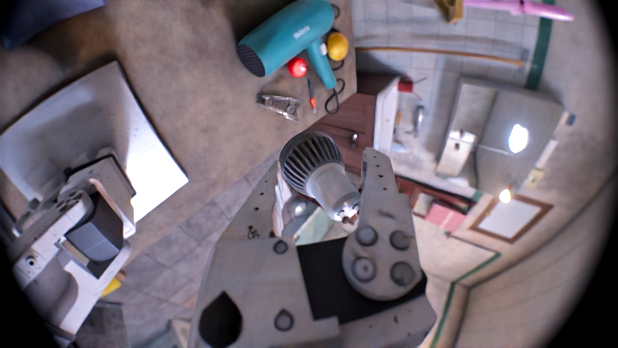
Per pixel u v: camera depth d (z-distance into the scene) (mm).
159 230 195
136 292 652
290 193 1725
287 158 115
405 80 974
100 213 58
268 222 61
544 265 456
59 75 78
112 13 104
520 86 513
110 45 114
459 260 1246
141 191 163
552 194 494
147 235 180
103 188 68
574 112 319
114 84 122
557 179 458
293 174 112
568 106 342
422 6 689
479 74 653
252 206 70
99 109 114
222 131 254
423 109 965
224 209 1170
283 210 1745
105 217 61
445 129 929
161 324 774
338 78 477
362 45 1047
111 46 115
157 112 175
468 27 587
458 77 743
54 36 63
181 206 221
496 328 529
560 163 432
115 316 439
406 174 1308
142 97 157
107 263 53
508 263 839
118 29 115
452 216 1022
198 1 172
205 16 187
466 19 575
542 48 360
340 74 480
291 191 1771
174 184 197
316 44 303
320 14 247
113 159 99
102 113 117
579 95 277
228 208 1198
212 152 248
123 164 138
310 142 112
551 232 505
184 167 217
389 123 1086
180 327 840
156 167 175
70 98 88
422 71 874
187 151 217
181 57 181
